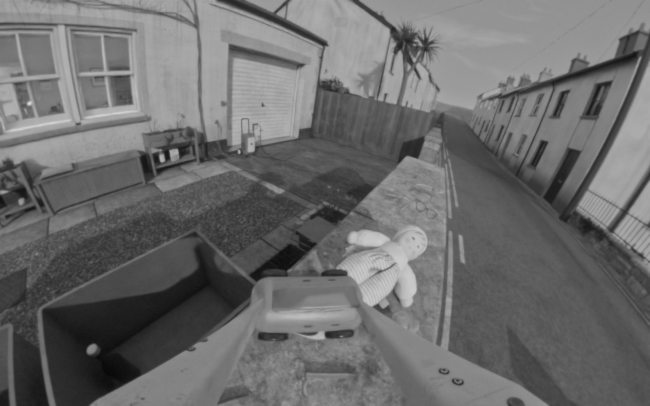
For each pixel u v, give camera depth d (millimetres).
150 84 2302
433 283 531
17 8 741
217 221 2057
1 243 969
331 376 297
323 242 637
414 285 441
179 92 2719
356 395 274
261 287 160
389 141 5216
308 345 349
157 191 2340
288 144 5183
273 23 3496
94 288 417
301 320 148
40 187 1316
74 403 211
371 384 292
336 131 5993
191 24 2356
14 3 677
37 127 1343
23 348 227
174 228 1828
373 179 3843
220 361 63
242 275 577
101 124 1930
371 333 101
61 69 1352
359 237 487
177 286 697
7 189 1188
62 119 1599
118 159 2037
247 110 4371
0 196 1131
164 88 2496
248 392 258
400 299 452
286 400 257
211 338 77
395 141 5117
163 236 1699
